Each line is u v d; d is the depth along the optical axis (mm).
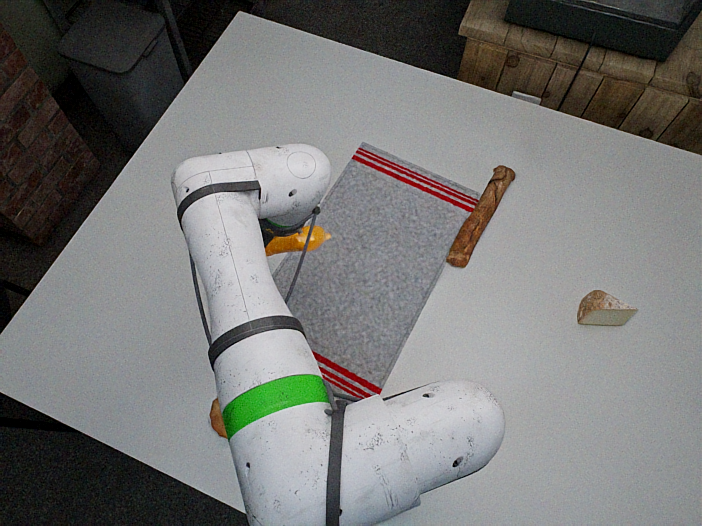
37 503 1840
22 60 1858
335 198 1437
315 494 528
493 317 1295
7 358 1261
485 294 1320
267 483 537
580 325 1285
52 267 1360
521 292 1322
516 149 1505
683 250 1368
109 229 1406
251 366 593
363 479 534
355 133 1533
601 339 1270
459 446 559
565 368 1241
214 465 1157
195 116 1563
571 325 1285
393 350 1258
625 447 1168
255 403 573
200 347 1269
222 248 687
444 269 1350
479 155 1498
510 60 1554
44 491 1855
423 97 1588
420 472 554
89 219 1419
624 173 1468
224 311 645
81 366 1252
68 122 2156
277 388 579
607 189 1447
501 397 1214
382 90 1600
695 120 1495
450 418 565
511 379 1231
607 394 1216
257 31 1707
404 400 593
